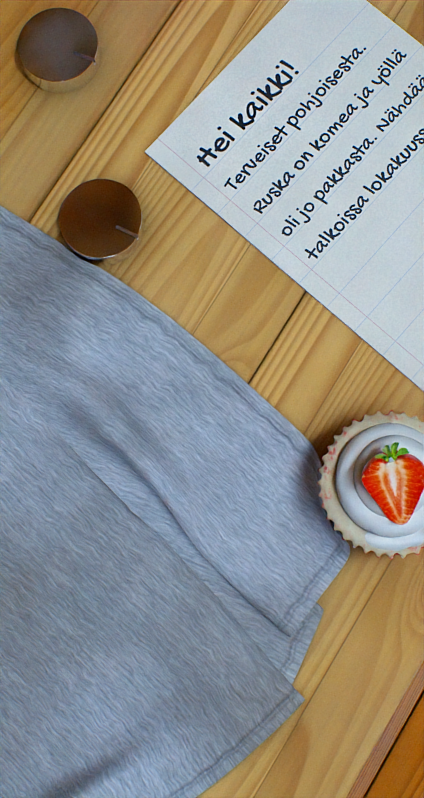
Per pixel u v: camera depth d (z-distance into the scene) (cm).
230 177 56.4
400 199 56.1
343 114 57.0
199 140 56.8
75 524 52.4
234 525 52.5
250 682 50.6
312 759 50.8
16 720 51.1
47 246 55.7
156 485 51.5
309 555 52.5
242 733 50.6
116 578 51.7
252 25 58.2
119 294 55.0
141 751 49.8
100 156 56.9
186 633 51.0
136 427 52.9
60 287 54.7
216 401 54.1
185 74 57.7
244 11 58.4
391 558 49.0
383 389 54.2
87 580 51.7
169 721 50.6
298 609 51.1
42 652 51.8
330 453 49.7
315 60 57.7
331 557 52.4
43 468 53.0
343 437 49.8
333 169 56.4
